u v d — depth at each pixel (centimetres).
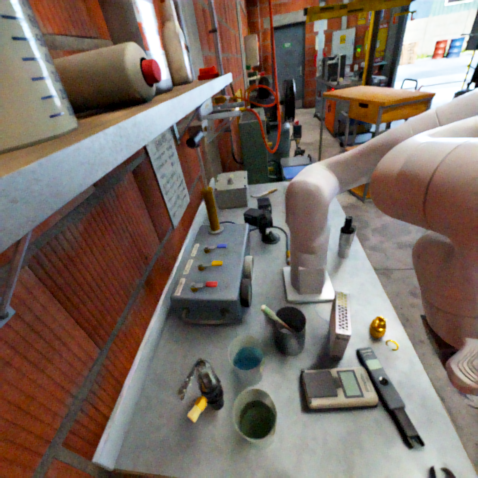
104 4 37.7
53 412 35.2
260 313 63.0
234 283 59.1
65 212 39.6
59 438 35.8
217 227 77.2
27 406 31.6
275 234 87.0
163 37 61.3
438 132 19.6
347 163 46.3
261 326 59.9
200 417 46.0
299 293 63.8
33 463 31.7
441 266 19.6
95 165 15.9
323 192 45.9
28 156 15.4
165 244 75.5
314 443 40.4
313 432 41.7
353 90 266.9
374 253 193.6
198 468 40.0
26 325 32.2
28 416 31.6
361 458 38.1
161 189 73.8
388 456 37.8
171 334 61.8
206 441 42.8
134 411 48.5
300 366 50.9
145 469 40.9
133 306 56.9
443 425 39.7
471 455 94.5
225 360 54.3
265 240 86.2
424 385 44.7
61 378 36.9
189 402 48.4
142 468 41.0
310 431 41.8
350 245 72.2
